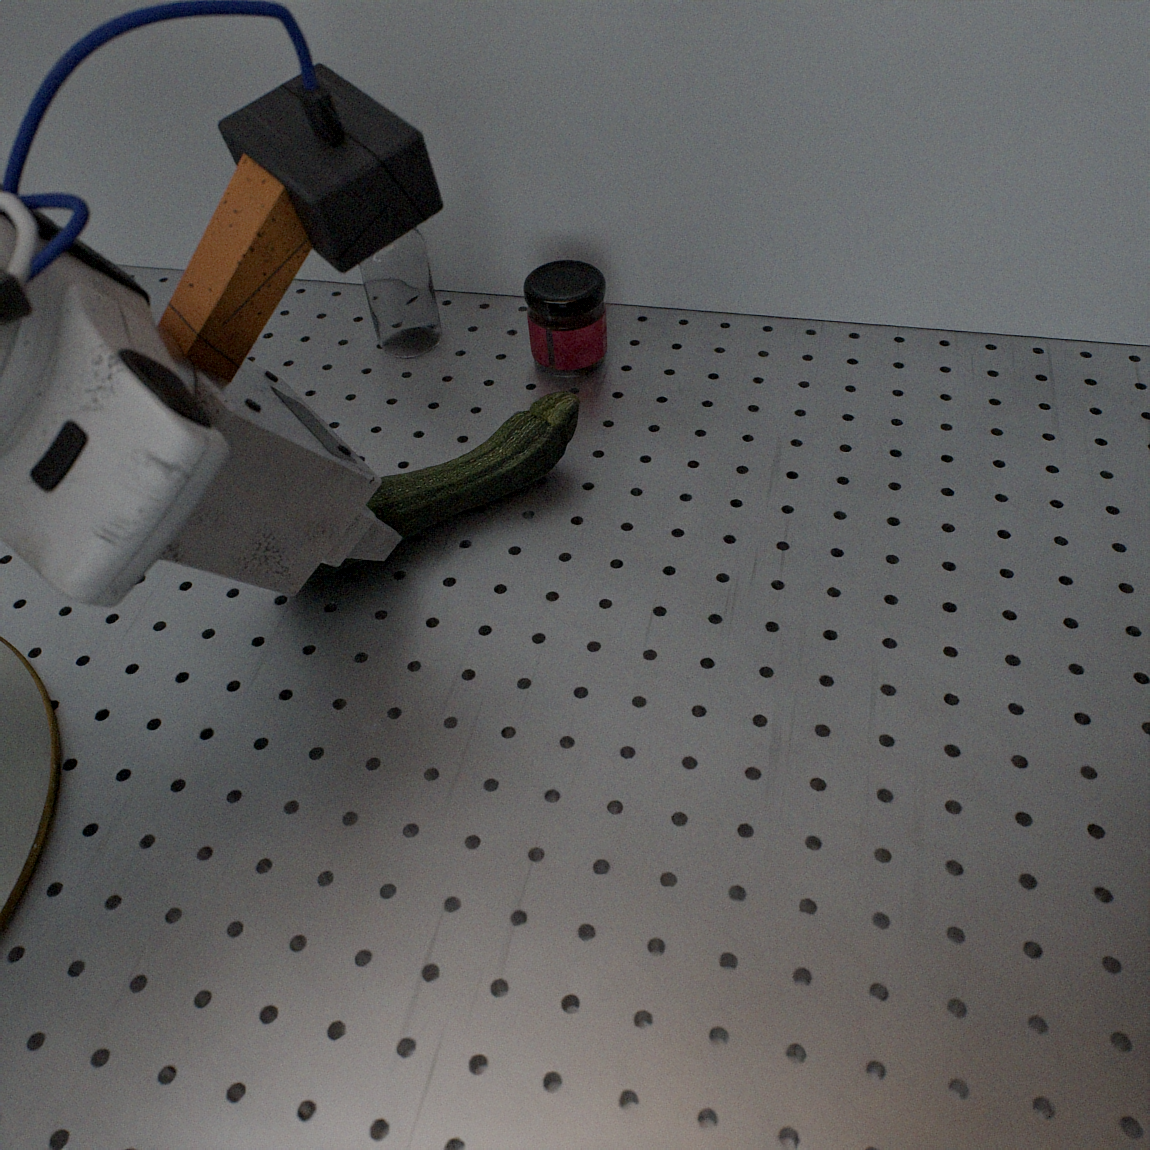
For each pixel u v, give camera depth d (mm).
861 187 527
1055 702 405
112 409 282
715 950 346
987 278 548
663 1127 310
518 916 364
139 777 407
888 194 526
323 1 518
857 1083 315
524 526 491
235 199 341
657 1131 310
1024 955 339
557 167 557
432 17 512
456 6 505
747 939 348
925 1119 307
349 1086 324
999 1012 327
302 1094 323
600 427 538
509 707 419
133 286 321
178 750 415
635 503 497
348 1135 314
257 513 372
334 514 400
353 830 385
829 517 483
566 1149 308
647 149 538
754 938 348
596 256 594
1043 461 500
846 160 518
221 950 357
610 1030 330
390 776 400
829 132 509
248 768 407
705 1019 331
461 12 507
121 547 283
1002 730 398
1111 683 409
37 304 281
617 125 532
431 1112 317
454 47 521
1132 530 465
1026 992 330
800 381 554
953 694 411
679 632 441
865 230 544
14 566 494
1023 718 401
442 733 413
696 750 400
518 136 549
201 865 379
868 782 386
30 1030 342
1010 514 477
